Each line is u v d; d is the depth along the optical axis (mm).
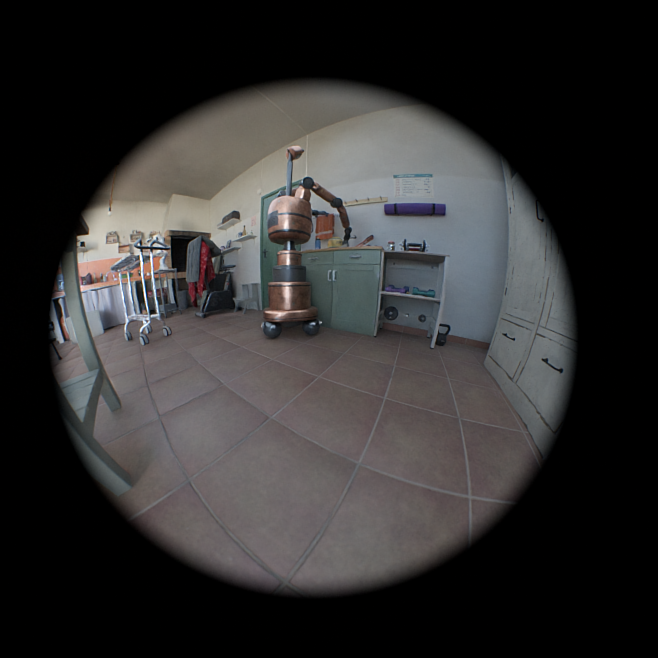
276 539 195
